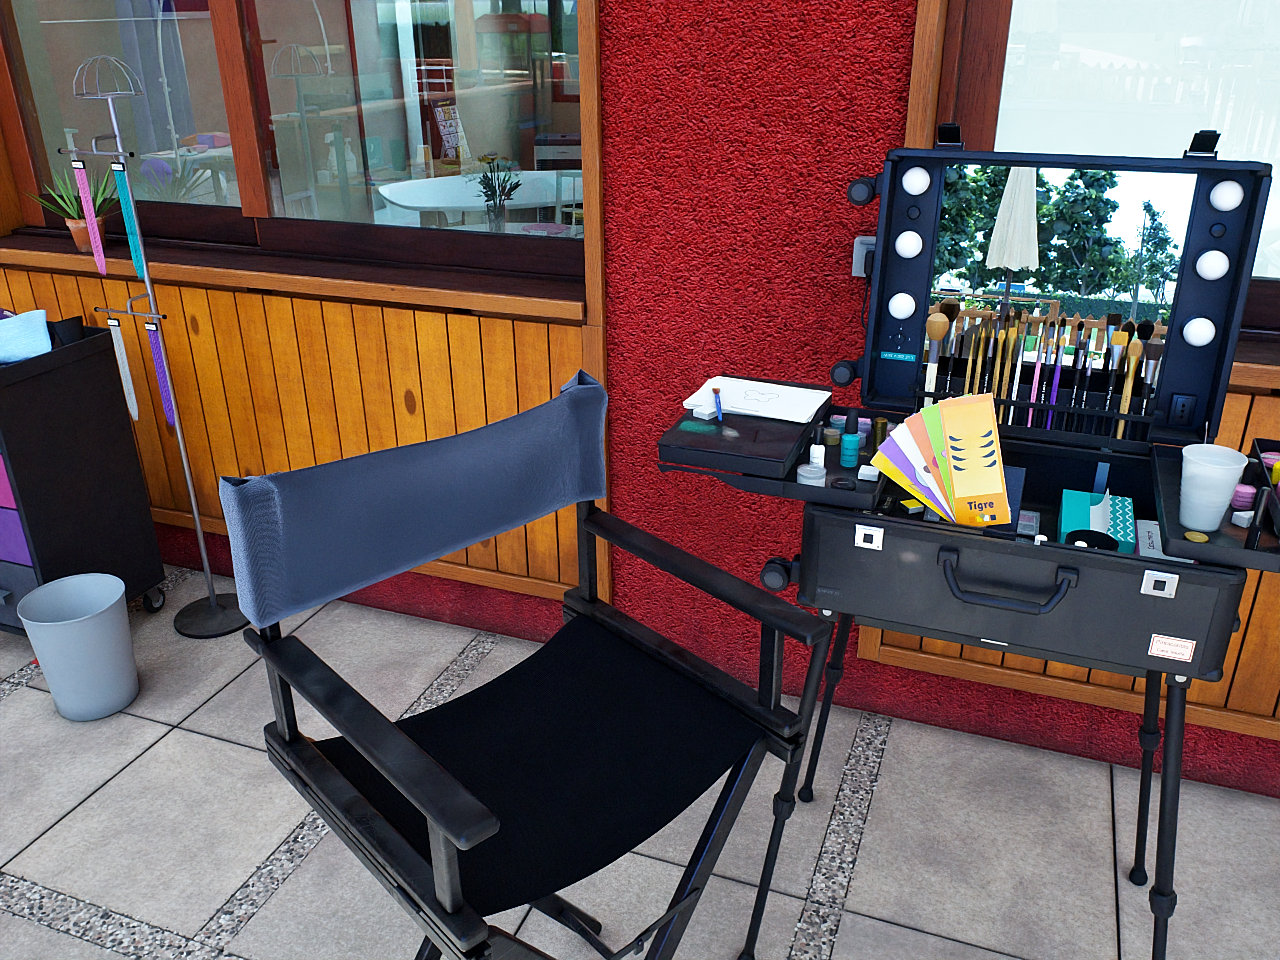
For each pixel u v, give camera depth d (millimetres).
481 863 1218
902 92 2021
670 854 2177
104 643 2536
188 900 2075
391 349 2671
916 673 2514
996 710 2476
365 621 3006
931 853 2173
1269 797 2316
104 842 2221
